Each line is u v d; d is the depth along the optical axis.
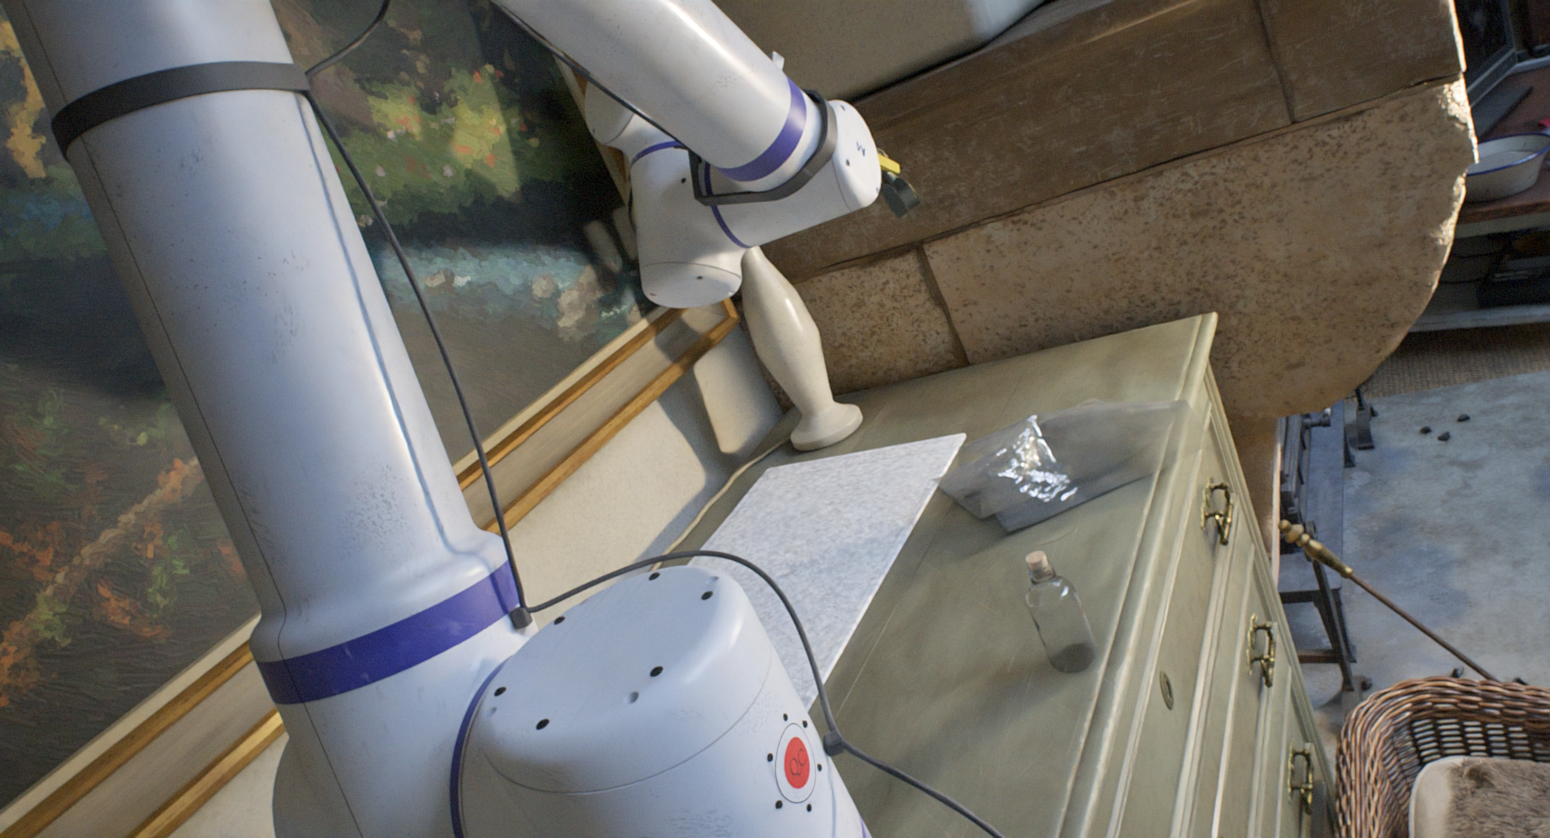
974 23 1.270
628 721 0.470
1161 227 1.318
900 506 1.180
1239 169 1.241
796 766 0.527
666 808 0.483
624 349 1.405
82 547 0.844
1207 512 1.166
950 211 1.425
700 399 1.580
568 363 1.334
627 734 0.469
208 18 0.541
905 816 0.743
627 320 1.442
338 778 0.576
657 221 0.982
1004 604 0.927
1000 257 1.430
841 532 1.184
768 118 0.826
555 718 0.490
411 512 0.586
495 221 1.271
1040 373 1.366
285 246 0.555
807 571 1.134
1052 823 0.681
